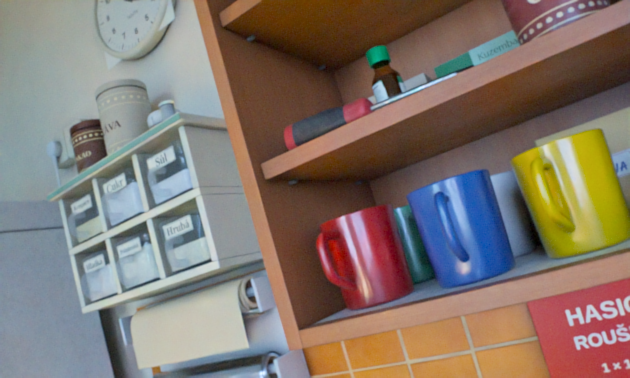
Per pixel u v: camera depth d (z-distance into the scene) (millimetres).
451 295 388
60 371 872
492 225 420
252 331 846
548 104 535
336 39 634
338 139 453
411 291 483
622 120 463
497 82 386
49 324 885
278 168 489
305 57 662
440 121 466
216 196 723
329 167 530
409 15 624
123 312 1051
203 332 803
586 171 371
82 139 907
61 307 915
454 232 391
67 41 1146
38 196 1226
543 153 384
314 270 522
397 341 713
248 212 774
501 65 375
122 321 933
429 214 432
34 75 1228
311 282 510
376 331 422
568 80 448
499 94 427
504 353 633
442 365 677
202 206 695
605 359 530
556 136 493
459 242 394
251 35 560
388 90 488
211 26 514
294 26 569
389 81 489
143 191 762
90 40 1096
